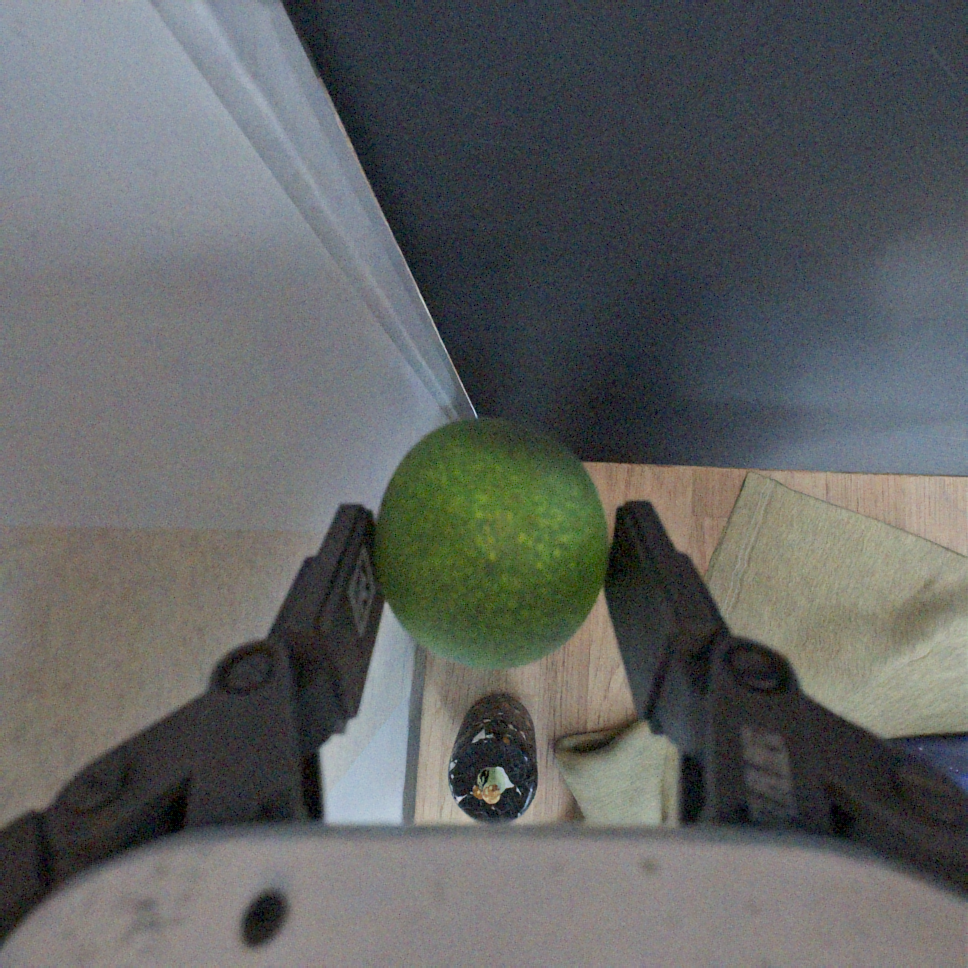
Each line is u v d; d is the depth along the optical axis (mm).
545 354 491
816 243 267
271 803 60
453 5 177
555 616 94
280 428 203
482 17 179
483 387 642
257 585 192
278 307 197
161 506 140
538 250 314
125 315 126
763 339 384
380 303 292
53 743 113
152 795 66
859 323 340
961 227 244
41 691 110
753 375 457
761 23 168
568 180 249
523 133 225
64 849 64
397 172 264
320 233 225
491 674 428
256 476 187
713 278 313
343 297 261
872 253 269
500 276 354
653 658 88
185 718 75
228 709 70
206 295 155
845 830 69
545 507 87
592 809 375
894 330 343
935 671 385
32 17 104
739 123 204
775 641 398
